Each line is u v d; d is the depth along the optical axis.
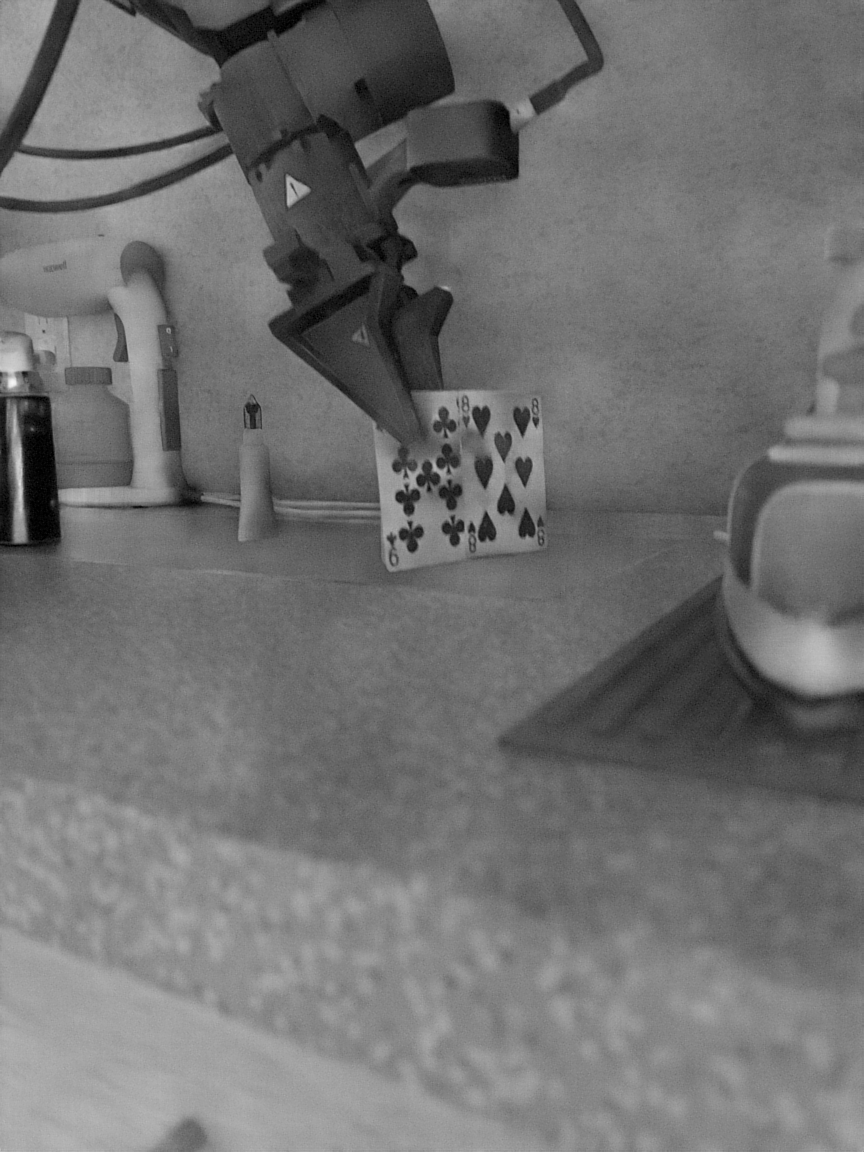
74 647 0.326
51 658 0.311
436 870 0.161
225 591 0.430
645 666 0.274
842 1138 0.125
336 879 0.164
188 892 0.183
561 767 0.207
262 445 0.595
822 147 0.661
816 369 0.684
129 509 0.849
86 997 0.271
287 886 0.170
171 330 0.858
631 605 0.383
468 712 0.247
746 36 0.674
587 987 0.142
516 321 0.795
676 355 0.732
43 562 0.529
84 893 0.200
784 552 0.215
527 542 0.531
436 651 0.312
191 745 0.225
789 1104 0.128
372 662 0.300
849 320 0.288
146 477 0.865
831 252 0.298
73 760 0.216
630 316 0.746
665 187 0.718
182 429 1.004
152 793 0.196
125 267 0.843
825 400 0.297
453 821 0.180
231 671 0.291
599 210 0.746
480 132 0.424
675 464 0.745
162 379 0.855
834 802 0.184
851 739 0.210
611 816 0.181
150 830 0.186
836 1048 0.124
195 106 0.932
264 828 0.179
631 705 0.229
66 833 0.200
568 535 0.607
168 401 0.862
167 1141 0.247
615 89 0.726
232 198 0.926
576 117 0.744
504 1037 0.151
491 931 0.149
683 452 0.741
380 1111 0.221
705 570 0.466
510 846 0.169
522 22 0.755
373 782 0.200
